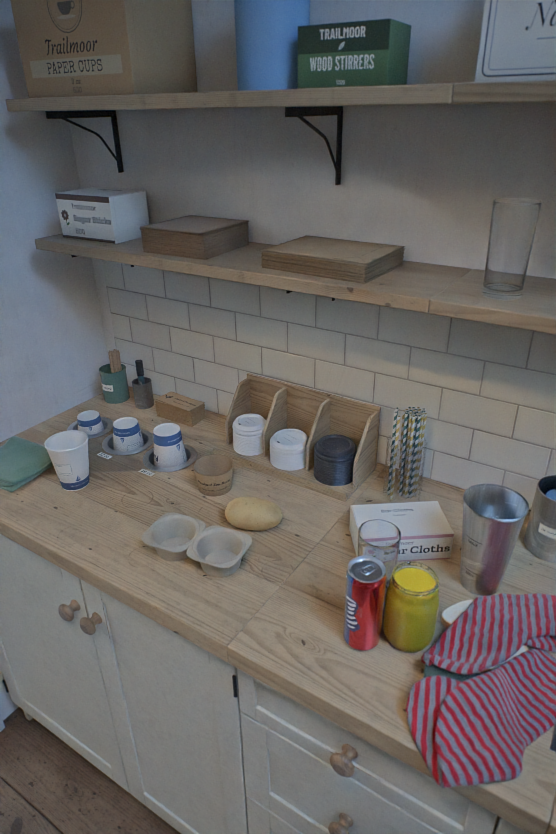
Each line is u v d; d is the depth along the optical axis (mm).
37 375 1576
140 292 1567
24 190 1414
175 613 966
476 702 760
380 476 1312
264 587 1015
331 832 942
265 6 904
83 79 1127
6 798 1579
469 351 1131
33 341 1539
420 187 1063
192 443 1455
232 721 1031
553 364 1054
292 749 958
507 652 852
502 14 738
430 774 759
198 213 1363
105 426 1571
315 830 1027
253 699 962
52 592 1250
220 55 1172
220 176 1288
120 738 1362
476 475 1233
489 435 1179
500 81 768
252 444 1372
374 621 860
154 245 1210
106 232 1312
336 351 1299
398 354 1218
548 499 1015
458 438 1220
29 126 1384
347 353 1286
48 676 1478
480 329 1101
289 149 1173
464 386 1166
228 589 1012
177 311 1520
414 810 841
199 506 1224
